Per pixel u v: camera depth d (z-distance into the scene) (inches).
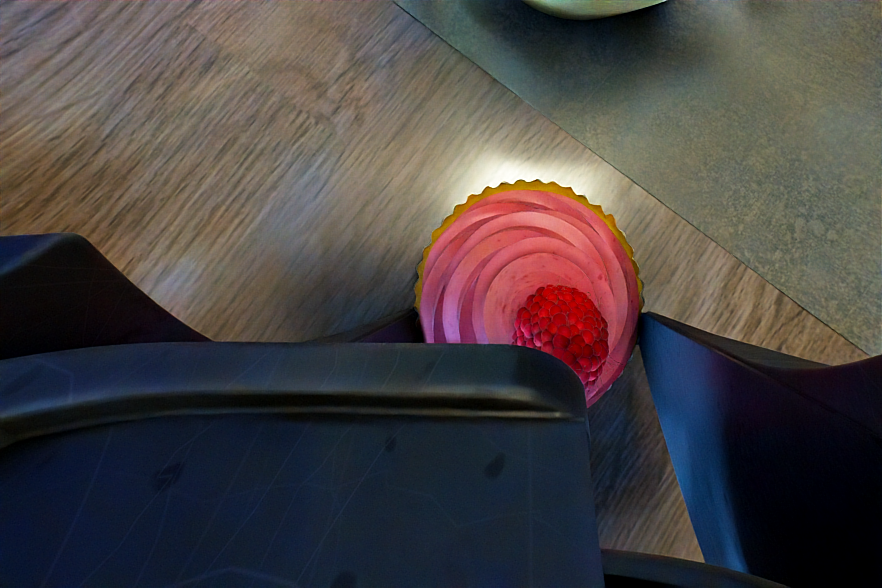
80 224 6.67
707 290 6.71
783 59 7.18
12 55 6.99
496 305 4.14
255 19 7.15
